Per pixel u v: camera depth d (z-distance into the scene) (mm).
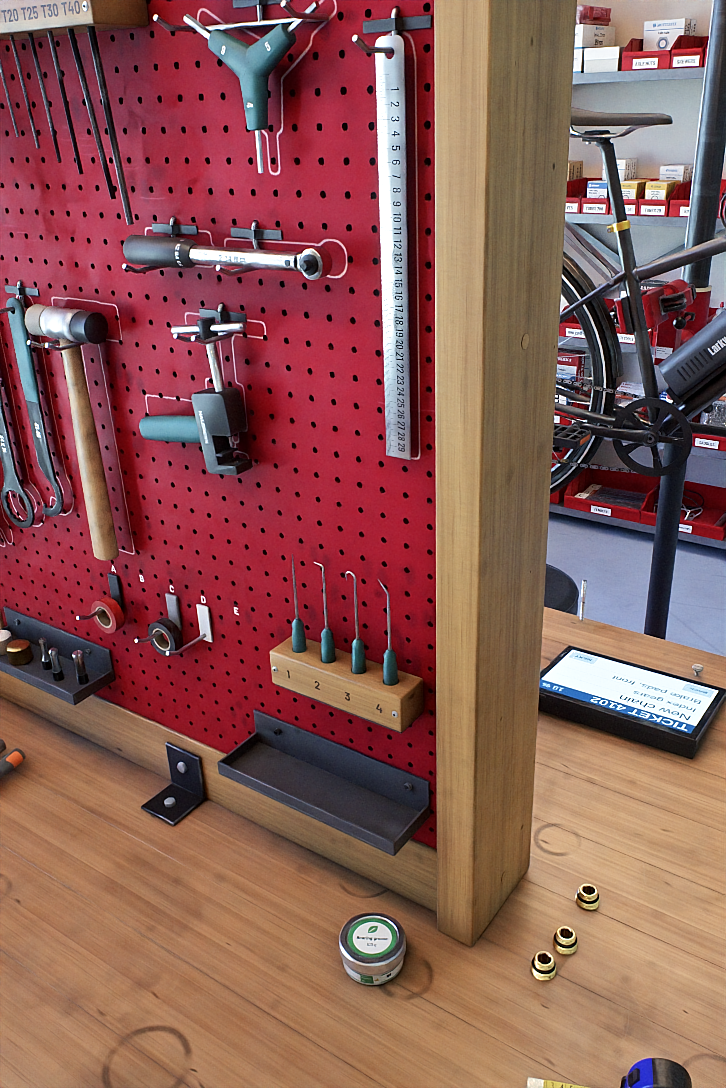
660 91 3473
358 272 787
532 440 830
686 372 2022
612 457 4142
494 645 864
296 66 746
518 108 677
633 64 3177
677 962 975
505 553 837
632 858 1109
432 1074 874
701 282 2344
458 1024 920
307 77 744
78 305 1008
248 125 765
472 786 906
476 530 787
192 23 763
